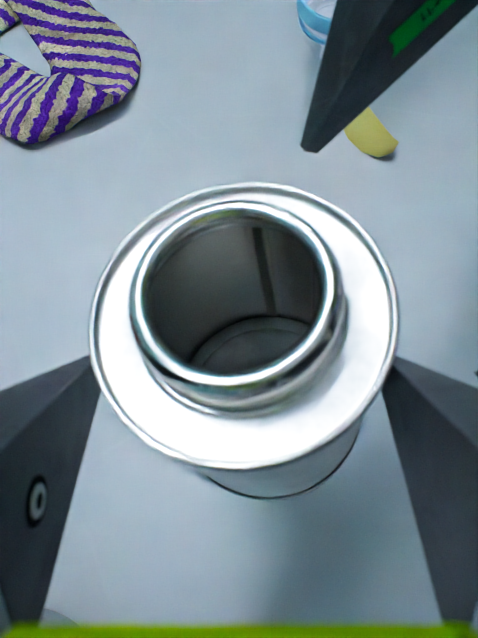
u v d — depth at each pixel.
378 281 0.114
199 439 0.105
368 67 0.118
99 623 0.265
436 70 0.401
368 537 0.280
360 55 0.113
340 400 0.104
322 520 0.283
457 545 0.079
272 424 0.104
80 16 0.411
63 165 0.369
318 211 0.123
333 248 0.118
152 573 0.273
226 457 0.103
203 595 0.270
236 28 0.417
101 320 0.118
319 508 0.285
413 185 0.362
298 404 0.105
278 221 0.108
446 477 0.084
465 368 0.314
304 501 0.286
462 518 0.077
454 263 0.340
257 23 0.419
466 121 0.383
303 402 0.105
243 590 0.270
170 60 0.405
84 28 0.406
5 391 0.096
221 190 0.126
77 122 0.370
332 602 0.268
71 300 0.330
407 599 0.269
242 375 0.094
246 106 0.388
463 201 0.357
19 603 0.077
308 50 0.409
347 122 0.134
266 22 0.420
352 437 0.138
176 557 0.276
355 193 0.360
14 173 0.366
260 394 0.095
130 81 0.387
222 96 0.392
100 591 0.270
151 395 0.110
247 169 0.367
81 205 0.356
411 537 0.280
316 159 0.370
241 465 0.099
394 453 0.296
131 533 0.280
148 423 0.107
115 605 0.268
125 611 0.267
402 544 0.278
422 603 0.268
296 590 0.270
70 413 0.100
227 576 0.273
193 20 0.421
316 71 0.401
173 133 0.379
